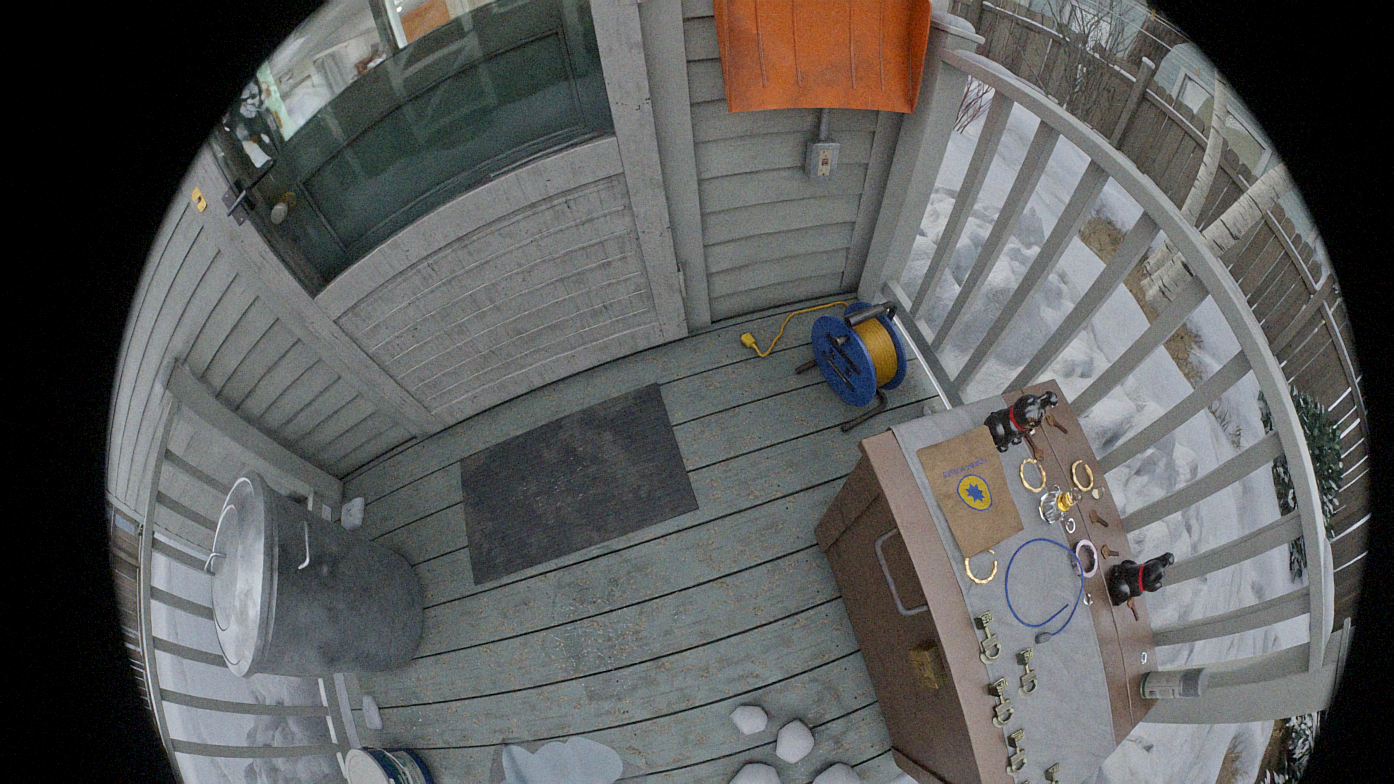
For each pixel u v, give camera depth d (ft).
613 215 2.510
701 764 2.828
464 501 3.556
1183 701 1.132
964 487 1.768
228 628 0.982
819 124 2.292
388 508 3.553
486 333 2.998
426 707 2.873
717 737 2.906
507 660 3.085
